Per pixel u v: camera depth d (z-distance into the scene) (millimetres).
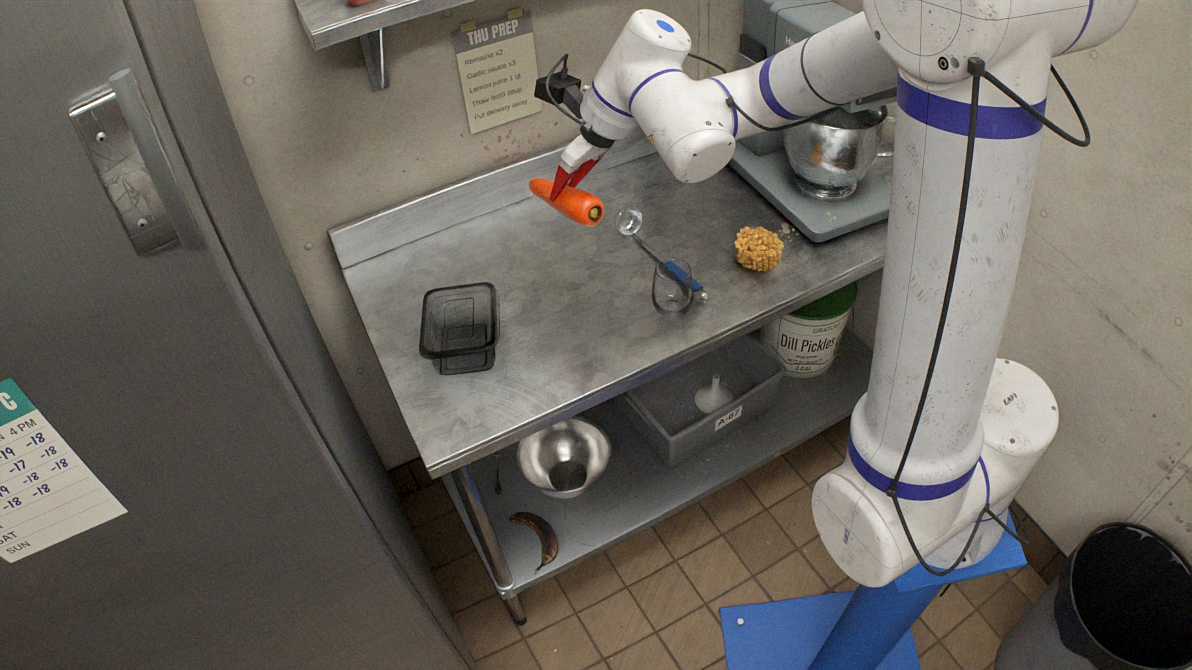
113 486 630
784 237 1528
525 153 1634
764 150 1674
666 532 2051
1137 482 1385
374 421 1928
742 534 2026
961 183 516
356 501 874
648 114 988
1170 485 1294
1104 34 483
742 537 2019
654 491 1864
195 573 768
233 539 766
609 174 1732
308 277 1549
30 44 373
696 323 1368
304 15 1098
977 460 718
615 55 1019
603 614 1886
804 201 1549
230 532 757
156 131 453
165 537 709
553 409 1250
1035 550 1791
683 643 1810
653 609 1886
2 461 539
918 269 587
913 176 549
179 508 695
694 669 1756
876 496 753
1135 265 1234
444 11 1322
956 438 683
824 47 808
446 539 2076
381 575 952
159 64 518
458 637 1574
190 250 537
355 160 1434
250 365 638
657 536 2046
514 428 1229
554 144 1656
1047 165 1366
